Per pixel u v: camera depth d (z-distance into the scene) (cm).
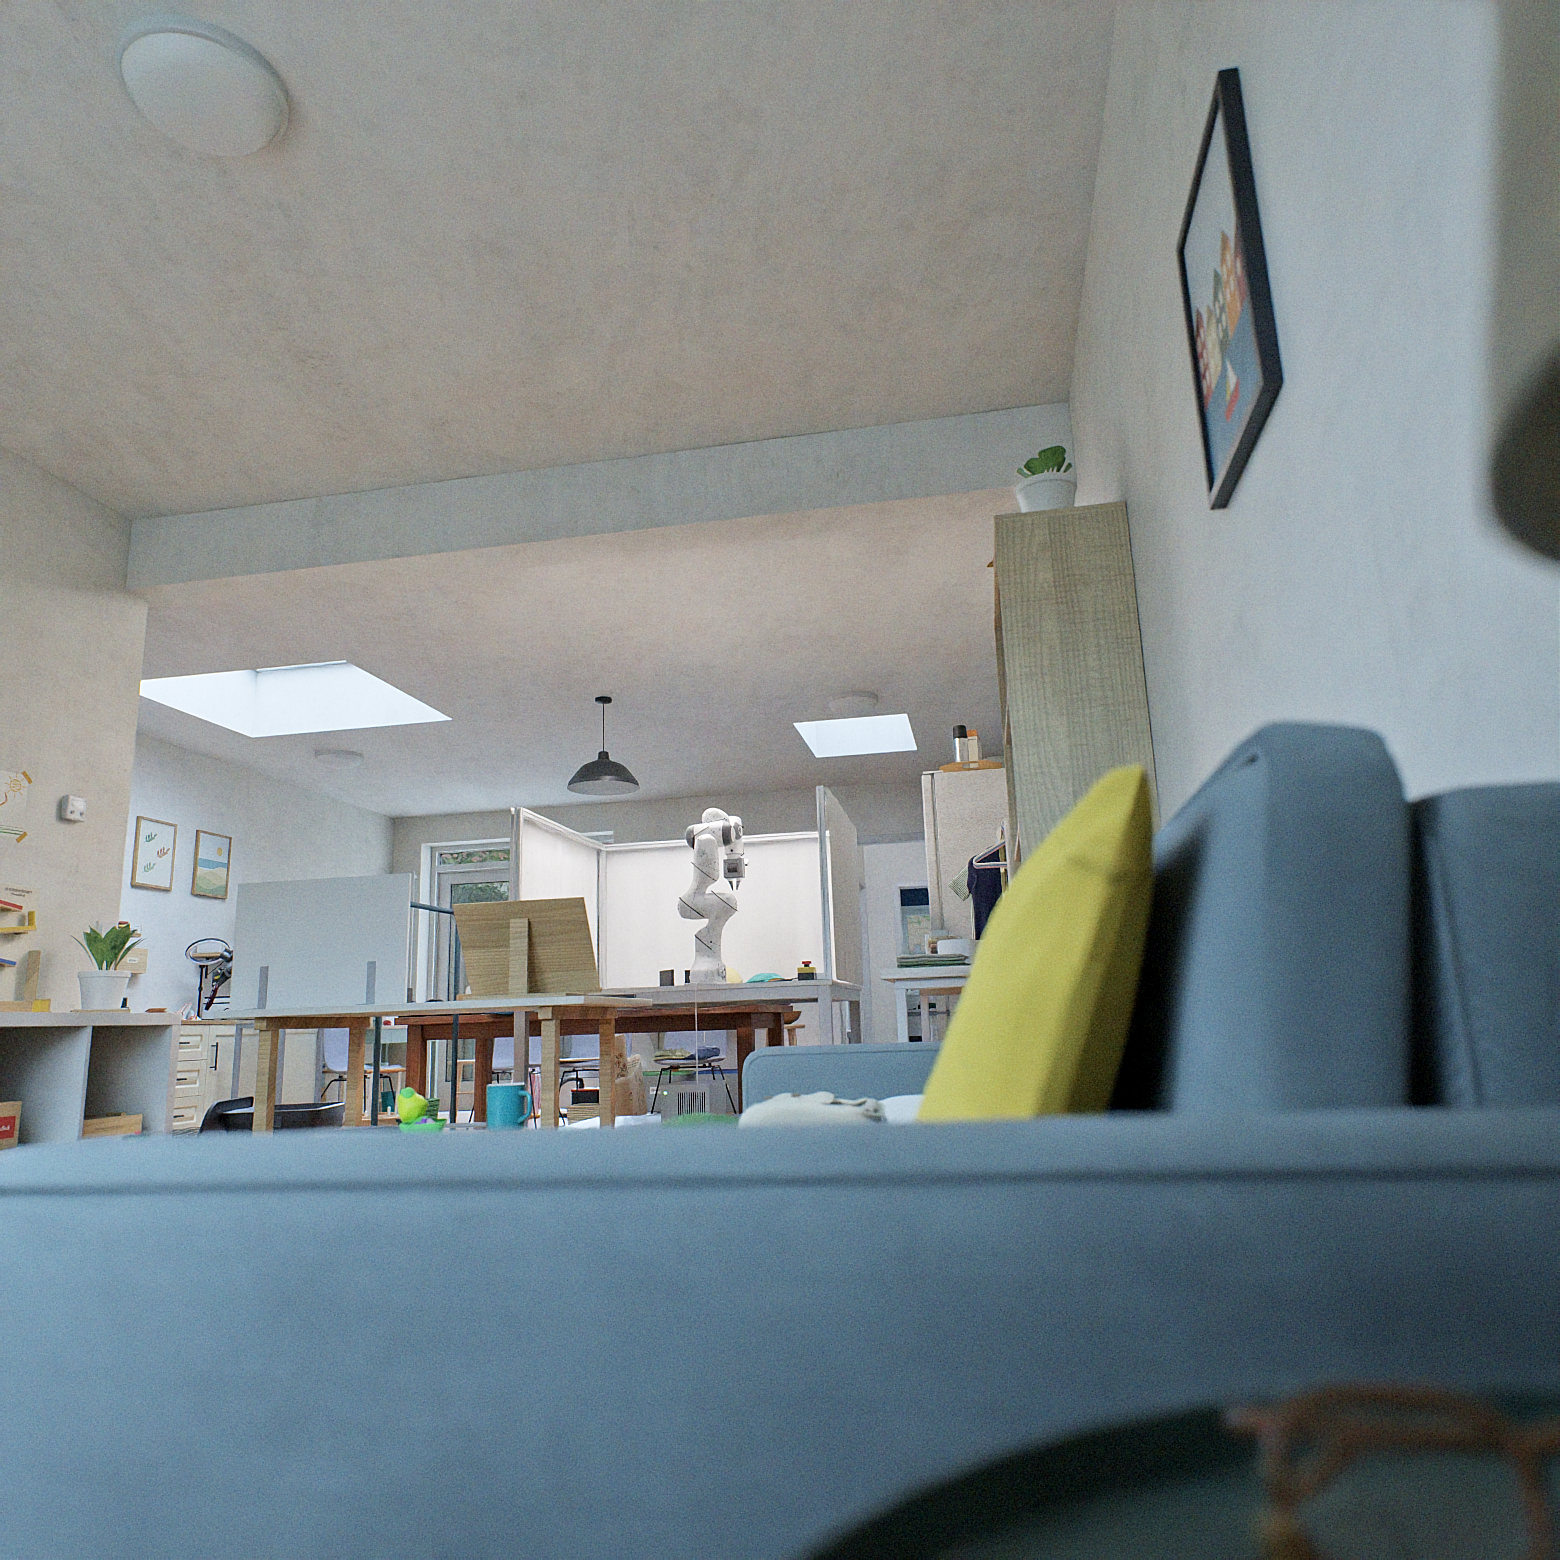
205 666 582.4
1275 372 128.4
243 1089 702.2
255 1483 44.2
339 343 316.2
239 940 367.3
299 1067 760.2
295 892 367.2
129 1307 46.9
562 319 309.1
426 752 775.0
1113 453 268.4
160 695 641.3
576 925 348.0
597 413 356.8
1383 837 55.5
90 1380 46.4
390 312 303.5
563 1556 41.8
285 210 264.9
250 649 559.6
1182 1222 40.7
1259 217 132.7
